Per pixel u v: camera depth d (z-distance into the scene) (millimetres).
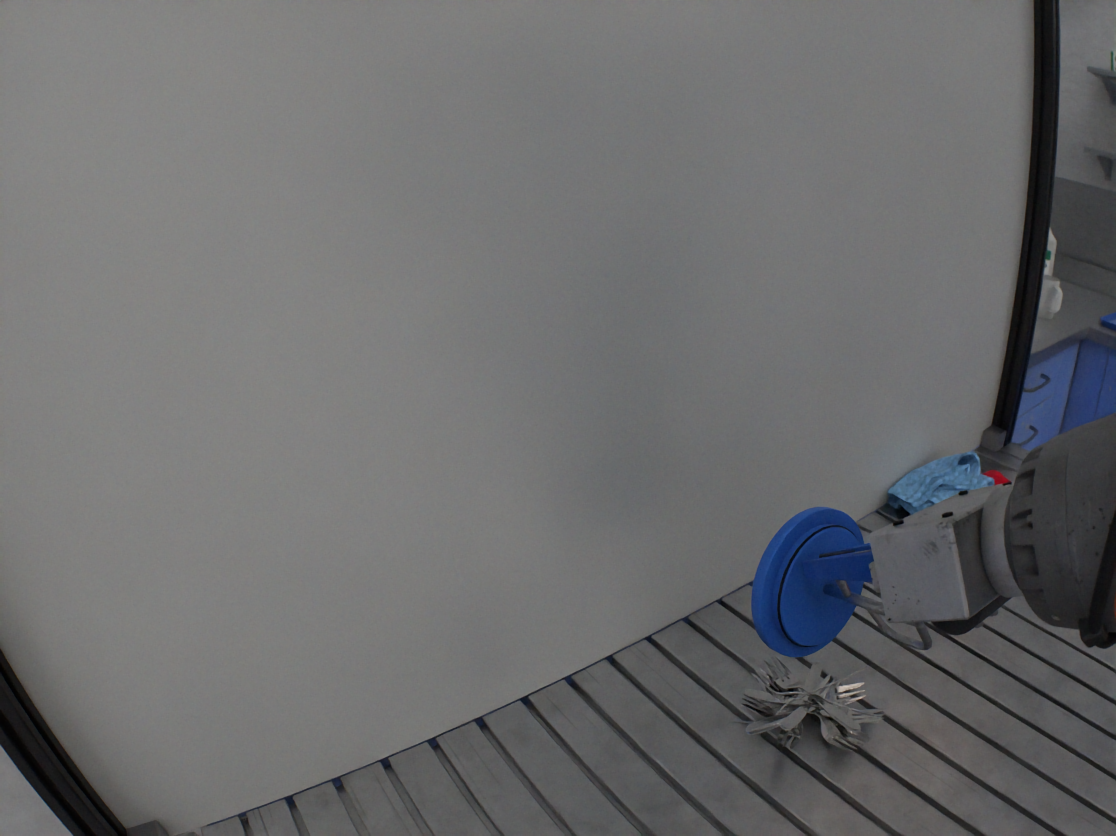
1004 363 1195
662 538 756
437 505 565
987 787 582
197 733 482
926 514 357
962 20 761
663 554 768
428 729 649
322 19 356
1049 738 627
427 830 565
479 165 475
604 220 561
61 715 387
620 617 764
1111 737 609
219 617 469
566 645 727
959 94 812
